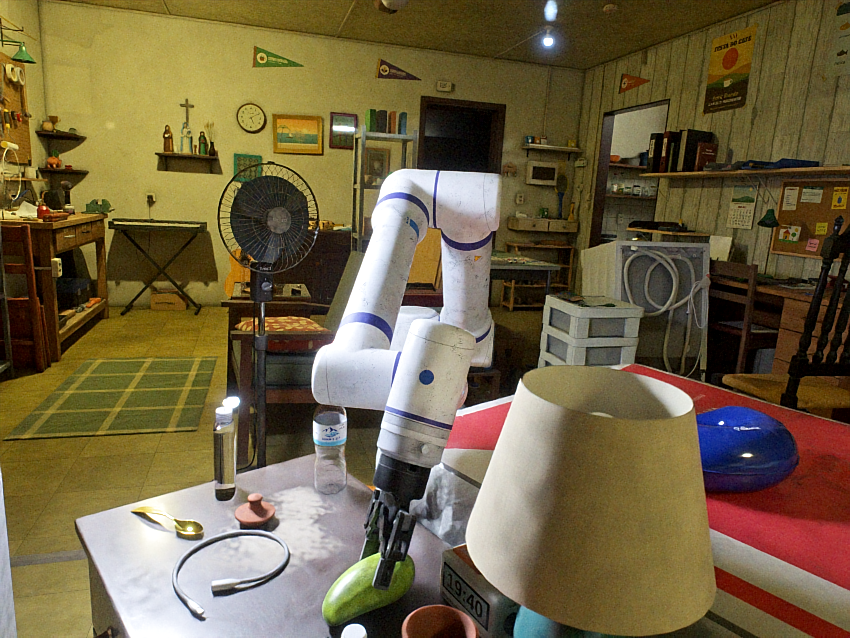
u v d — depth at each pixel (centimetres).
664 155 457.1
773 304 387.2
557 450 51.0
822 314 298.5
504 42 530.3
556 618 49.6
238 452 243.2
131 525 94.2
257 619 75.3
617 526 48.8
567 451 50.5
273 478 112.2
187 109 520.9
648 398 63.0
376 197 585.4
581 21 457.7
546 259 652.7
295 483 110.8
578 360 278.8
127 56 500.9
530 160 622.9
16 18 432.0
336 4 450.2
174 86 515.5
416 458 77.5
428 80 575.7
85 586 166.2
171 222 507.9
